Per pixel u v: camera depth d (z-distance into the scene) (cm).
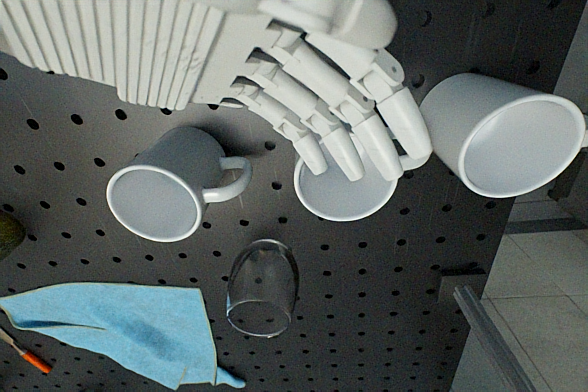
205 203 24.9
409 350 50.5
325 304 44.7
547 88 26.8
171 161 23.5
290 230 37.1
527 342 88.6
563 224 128.7
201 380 58.6
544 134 22.4
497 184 23.3
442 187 32.8
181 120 29.8
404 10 24.0
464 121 20.8
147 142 31.3
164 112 29.8
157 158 23.2
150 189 29.6
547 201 128.1
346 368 54.5
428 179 32.4
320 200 25.5
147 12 8.2
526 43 24.9
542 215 132.2
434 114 24.9
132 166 22.1
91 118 30.1
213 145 29.7
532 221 132.9
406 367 53.5
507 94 19.5
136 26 8.5
